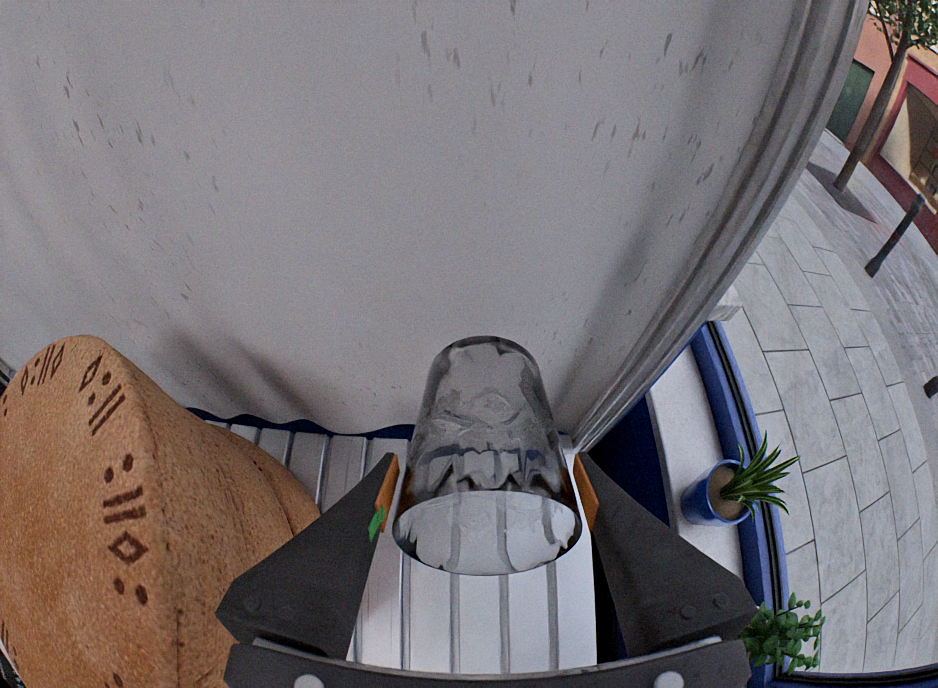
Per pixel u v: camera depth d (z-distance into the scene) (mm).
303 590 67
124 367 135
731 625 55
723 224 141
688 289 170
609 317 231
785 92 83
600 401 302
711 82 102
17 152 63
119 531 86
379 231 174
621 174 139
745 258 141
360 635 274
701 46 90
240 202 143
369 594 294
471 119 122
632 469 806
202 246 158
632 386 247
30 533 58
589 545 331
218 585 114
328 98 116
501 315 214
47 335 236
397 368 294
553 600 307
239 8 74
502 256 176
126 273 175
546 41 92
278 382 307
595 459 1041
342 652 62
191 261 171
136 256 162
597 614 838
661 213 160
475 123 123
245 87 102
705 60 94
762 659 233
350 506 103
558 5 81
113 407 119
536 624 283
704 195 145
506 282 191
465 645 269
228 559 134
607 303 218
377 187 152
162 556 89
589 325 235
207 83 93
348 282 208
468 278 195
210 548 123
